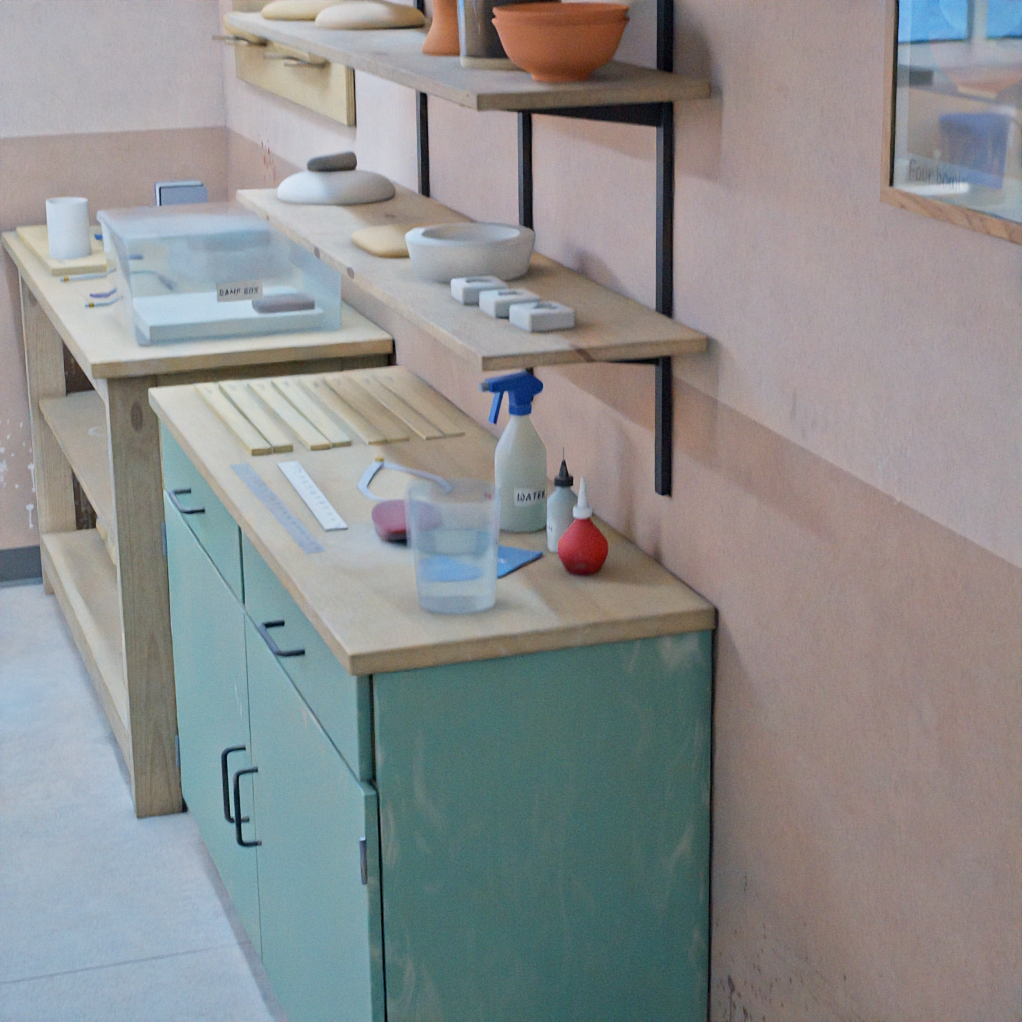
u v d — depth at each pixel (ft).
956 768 7.148
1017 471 6.593
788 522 8.189
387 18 10.910
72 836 13.494
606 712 8.906
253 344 13.161
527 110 8.659
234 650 11.105
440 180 12.052
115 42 17.223
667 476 9.252
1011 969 6.941
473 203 11.519
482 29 8.851
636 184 9.292
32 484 17.955
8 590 18.031
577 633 8.730
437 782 8.745
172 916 12.460
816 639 8.062
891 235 7.192
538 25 8.202
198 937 12.214
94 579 16.624
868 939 7.908
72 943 12.167
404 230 10.614
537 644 8.686
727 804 9.046
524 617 8.812
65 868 13.069
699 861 9.241
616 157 9.481
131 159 17.506
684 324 8.949
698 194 8.674
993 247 6.590
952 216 6.699
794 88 7.761
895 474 7.339
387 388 12.597
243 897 11.626
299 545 9.765
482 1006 9.091
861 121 7.308
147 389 13.012
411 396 12.361
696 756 9.098
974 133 6.559
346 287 14.356
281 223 11.431
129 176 17.537
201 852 13.253
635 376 9.538
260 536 9.917
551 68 8.330
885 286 7.268
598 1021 9.295
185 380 13.071
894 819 7.611
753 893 8.881
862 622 7.688
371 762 8.706
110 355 12.925
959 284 6.805
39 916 12.482
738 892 9.031
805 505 8.032
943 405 6.980
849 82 7.360
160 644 13.466
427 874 8.842
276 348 13.096
